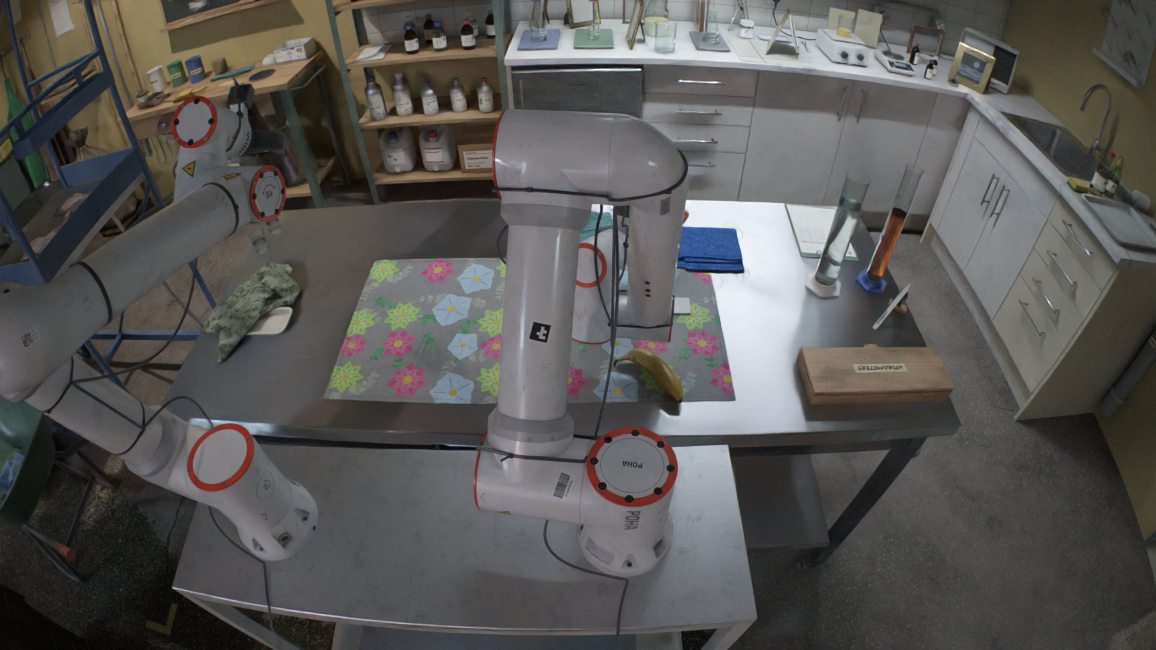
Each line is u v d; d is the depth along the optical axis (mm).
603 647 1270
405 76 2798
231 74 2503
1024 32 2192
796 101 2307
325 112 2894
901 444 1120
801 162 2532
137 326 2419
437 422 1024
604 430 1010
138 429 640
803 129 2405
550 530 866
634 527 715
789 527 1507
